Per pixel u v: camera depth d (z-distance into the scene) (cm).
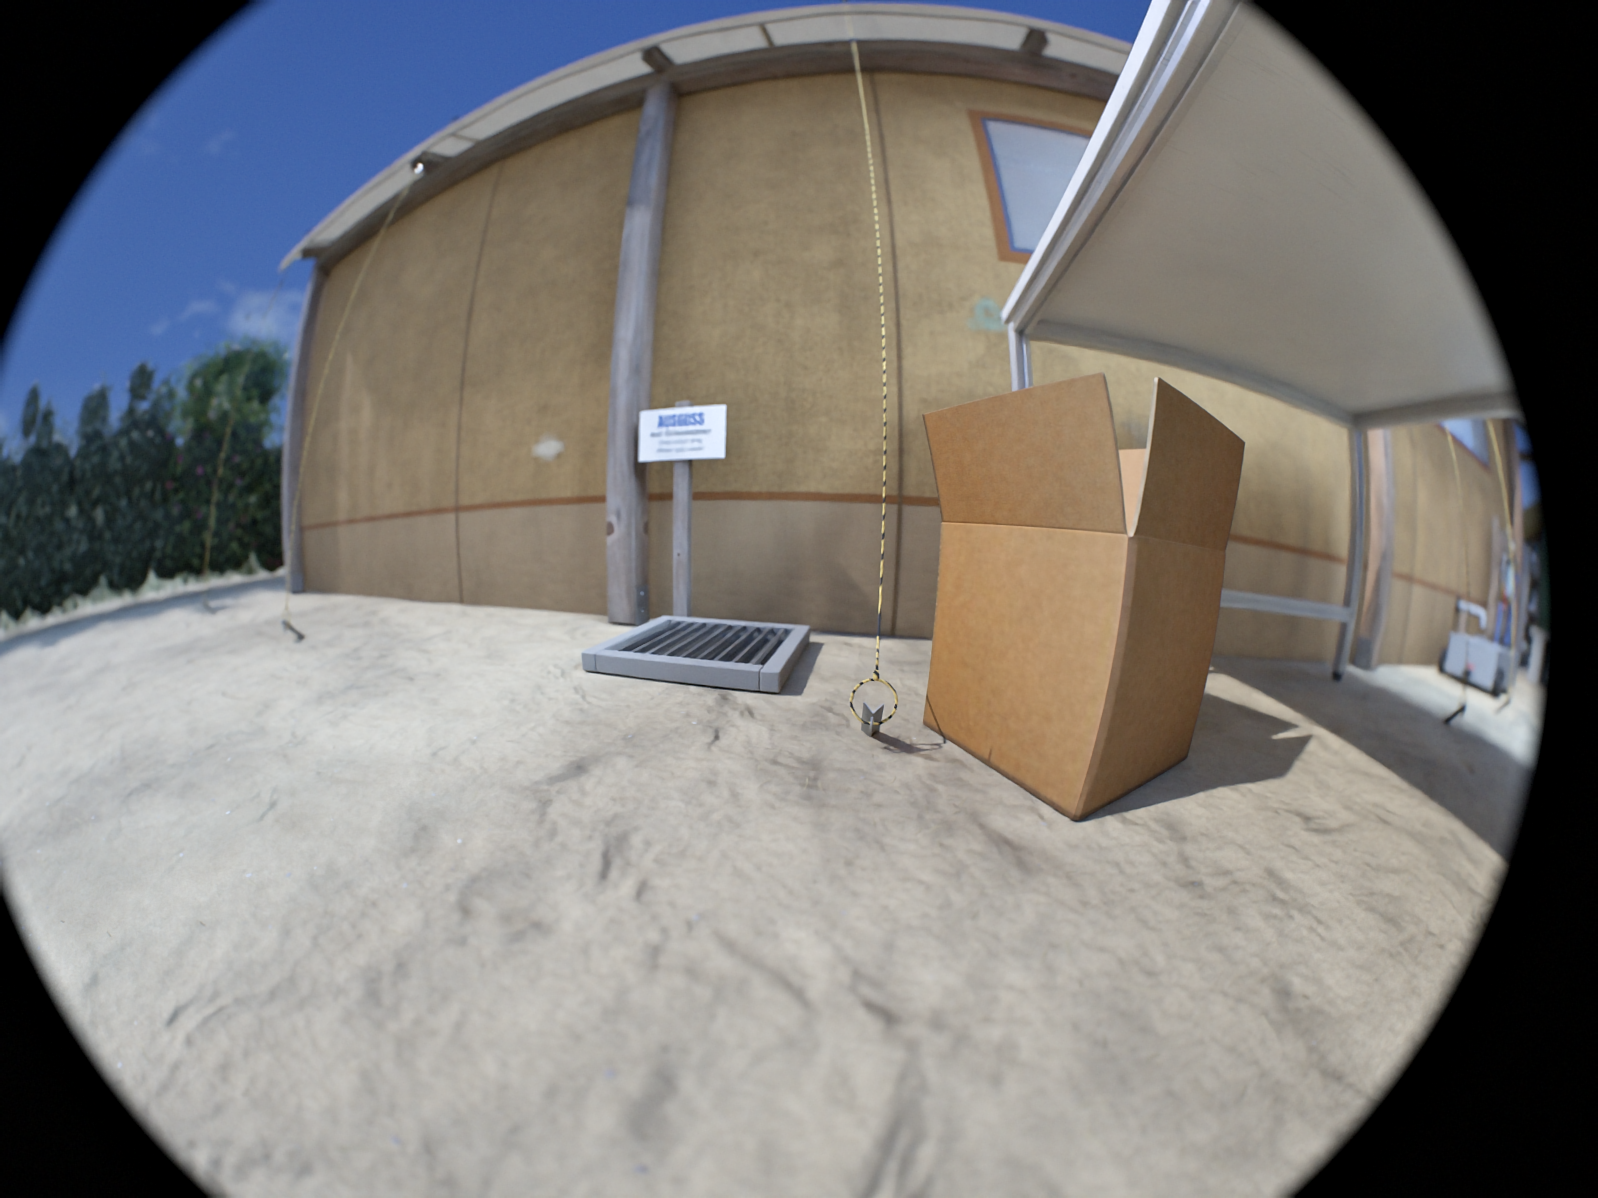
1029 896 32.5
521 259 134.5
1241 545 95.1
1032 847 39.2
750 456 129.2
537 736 63.7
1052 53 63.4
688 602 129.2
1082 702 42.0
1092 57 55.8
